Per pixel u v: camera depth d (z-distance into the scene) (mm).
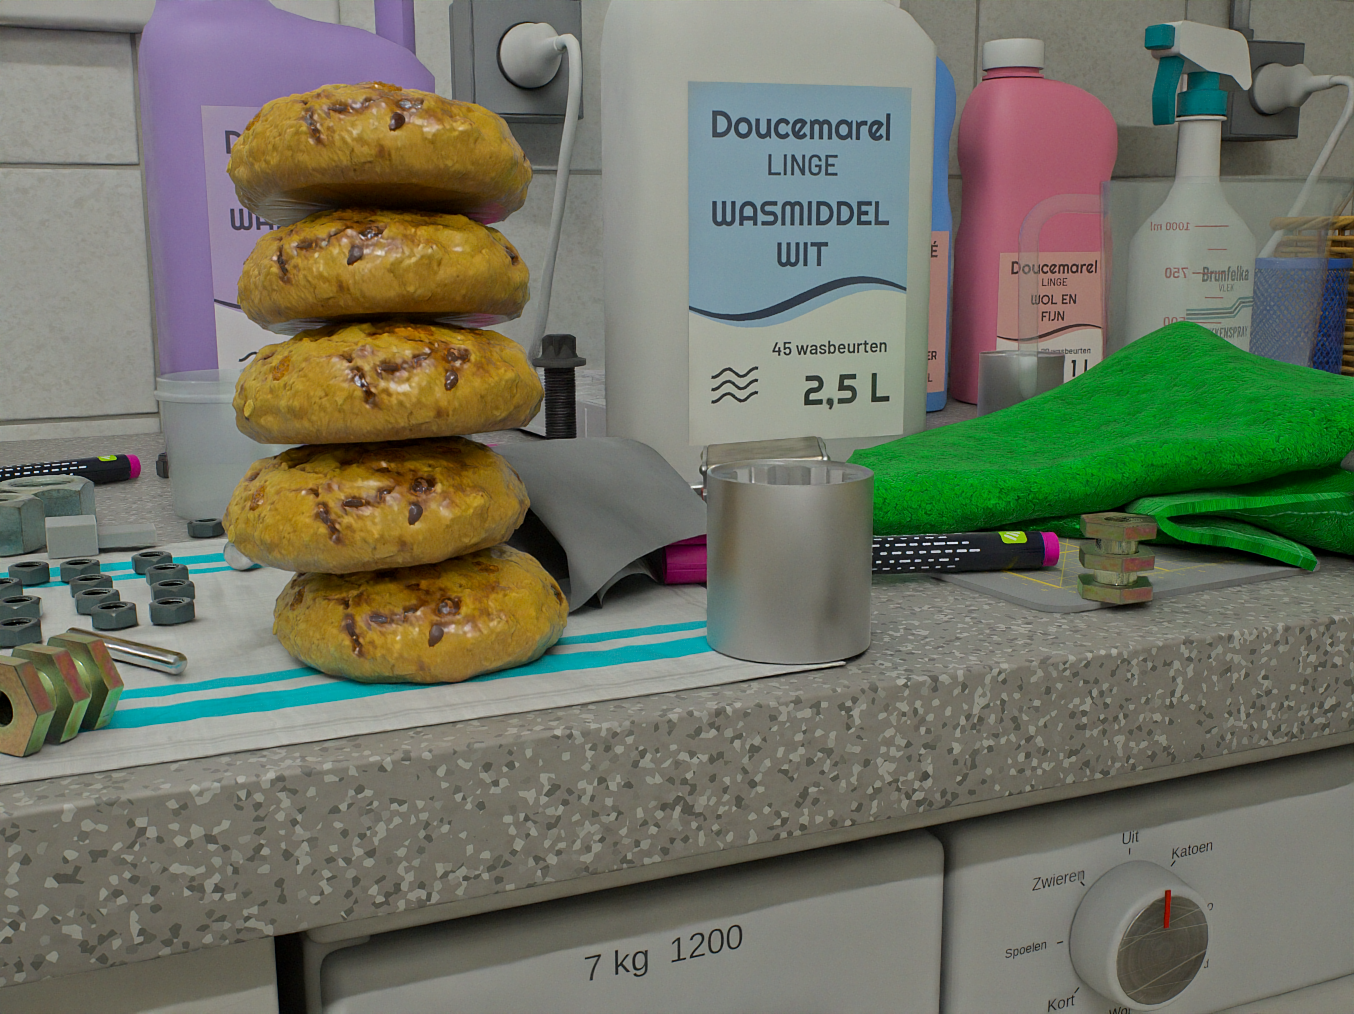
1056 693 412
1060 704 414
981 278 982
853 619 404
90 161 869
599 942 445
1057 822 512
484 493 382
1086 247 988
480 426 376
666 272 639
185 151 727
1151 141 1179
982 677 401
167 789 317
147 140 754
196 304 742
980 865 500
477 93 902
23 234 861
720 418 655
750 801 377
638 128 632
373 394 363
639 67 627
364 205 398
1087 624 445
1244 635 438
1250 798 547
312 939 413
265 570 518
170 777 323
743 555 398
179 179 729
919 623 447
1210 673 435
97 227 877
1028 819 509
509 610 390
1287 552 504
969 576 497
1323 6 1226
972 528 549
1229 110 1142
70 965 315
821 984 482
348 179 370
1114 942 505
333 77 750
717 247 639
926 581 500
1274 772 553
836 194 652
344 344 371
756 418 660
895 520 543
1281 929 567
